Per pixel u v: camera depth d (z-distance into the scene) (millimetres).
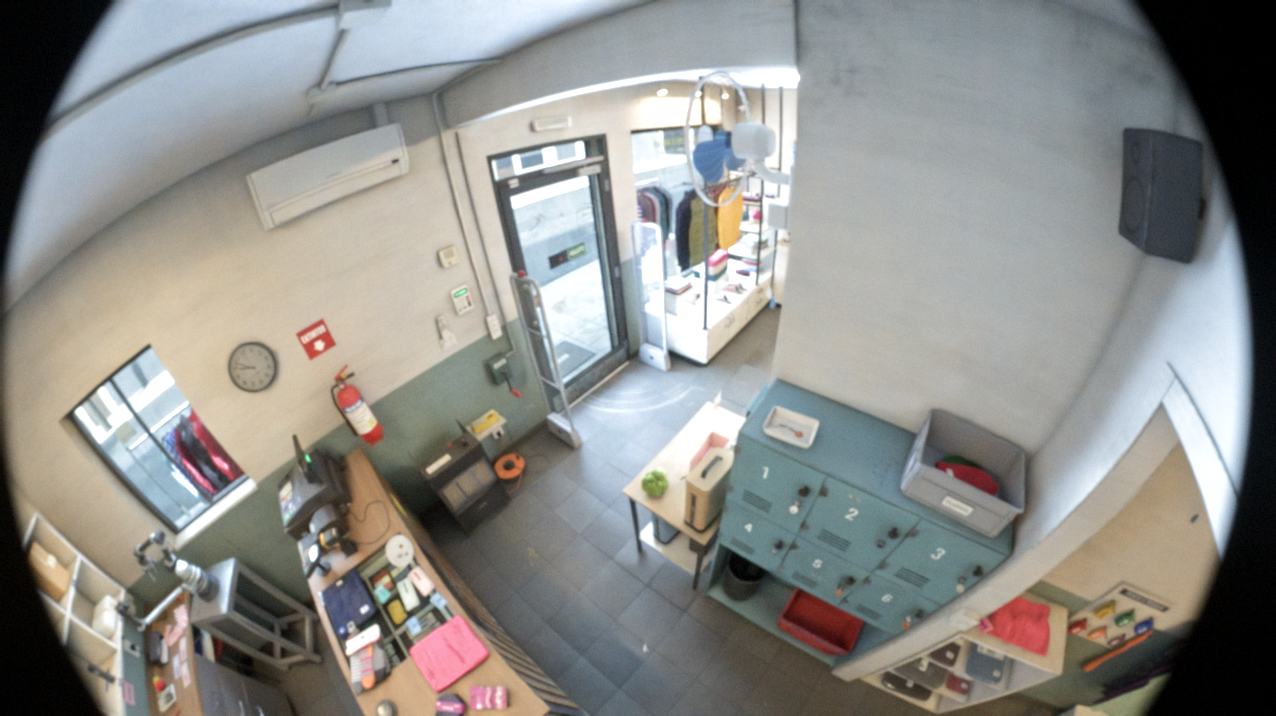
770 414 1093
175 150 539
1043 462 624
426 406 2361
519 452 3029
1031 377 635
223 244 1107
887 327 903
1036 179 450
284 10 303
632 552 2305
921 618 856
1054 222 458
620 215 3166
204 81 342
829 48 619
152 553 925
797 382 1219
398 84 1194
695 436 2113
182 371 1070
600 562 2264
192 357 1106
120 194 471
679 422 3239
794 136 3683
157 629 765
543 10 768
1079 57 231
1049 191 438
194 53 227
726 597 1915
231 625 1331
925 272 757
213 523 1285
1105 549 509
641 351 3926
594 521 2526
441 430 2515
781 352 1206
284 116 910
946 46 441
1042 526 509
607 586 2122
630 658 1736
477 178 2080
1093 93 249
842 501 932
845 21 553
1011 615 734
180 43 188
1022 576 548
